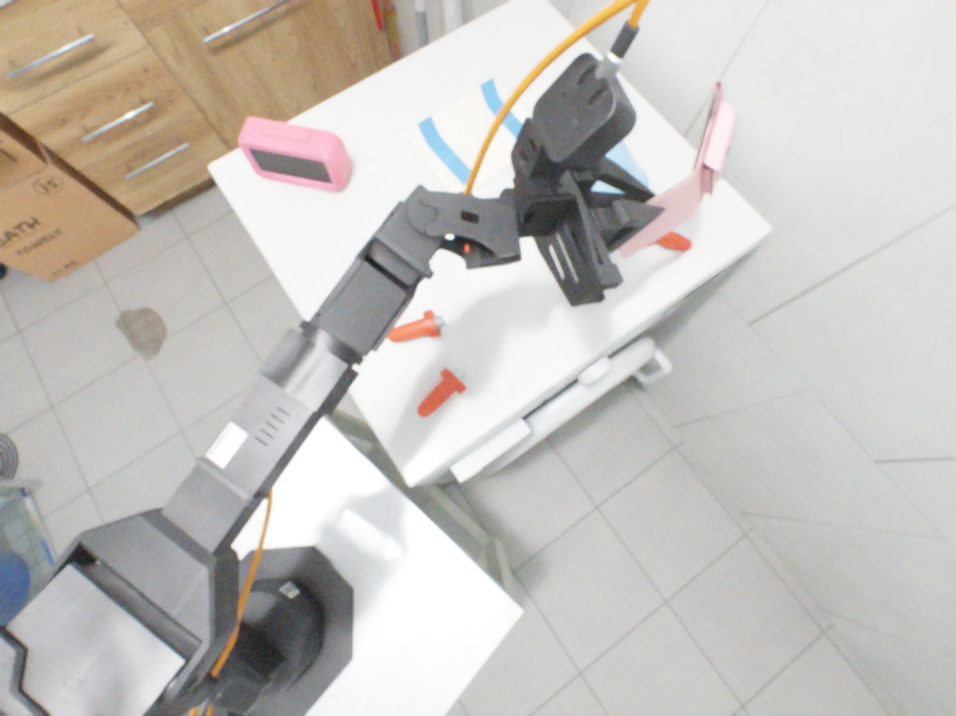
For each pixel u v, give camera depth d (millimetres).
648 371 1312
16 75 997
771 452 1022
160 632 249
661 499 1338
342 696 594
